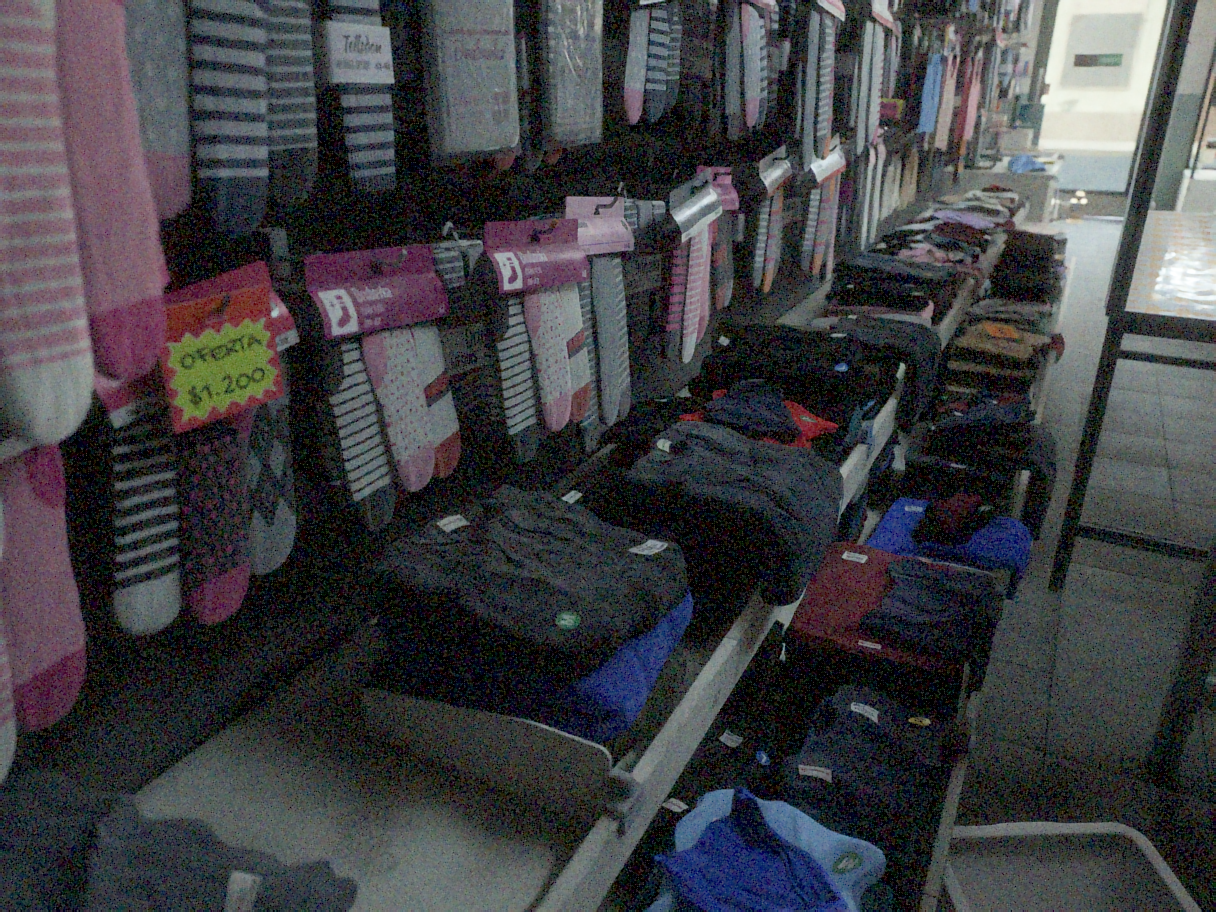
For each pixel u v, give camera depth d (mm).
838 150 2130
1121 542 2305
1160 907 1284
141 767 945
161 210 656
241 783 959
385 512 951
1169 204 8247
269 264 974
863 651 1206
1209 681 1734
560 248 1080
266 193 729
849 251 3423
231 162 691
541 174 1420
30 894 583
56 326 503
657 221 1515
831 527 1205
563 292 1098
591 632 892
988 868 1350
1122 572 2535
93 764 893
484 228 956
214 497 765
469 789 949
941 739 1094
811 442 1547
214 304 699
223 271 883
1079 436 3475
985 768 1826
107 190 527
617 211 1306
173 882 595
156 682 943
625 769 975
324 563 1138
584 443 1315
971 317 2790
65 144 501
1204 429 3536
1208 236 3033
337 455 886
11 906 572
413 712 968
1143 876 1332
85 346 523
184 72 651
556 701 914
